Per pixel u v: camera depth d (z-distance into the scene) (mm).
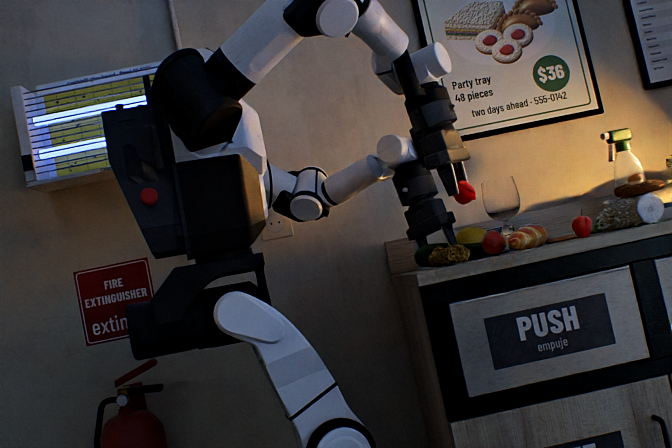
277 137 2009
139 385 1944
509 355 1410
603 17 2056
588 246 1410
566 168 2020
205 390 1952
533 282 1417
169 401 1948
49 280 1966
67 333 1956
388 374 1965
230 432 1945
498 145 2021
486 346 1411
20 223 1976
